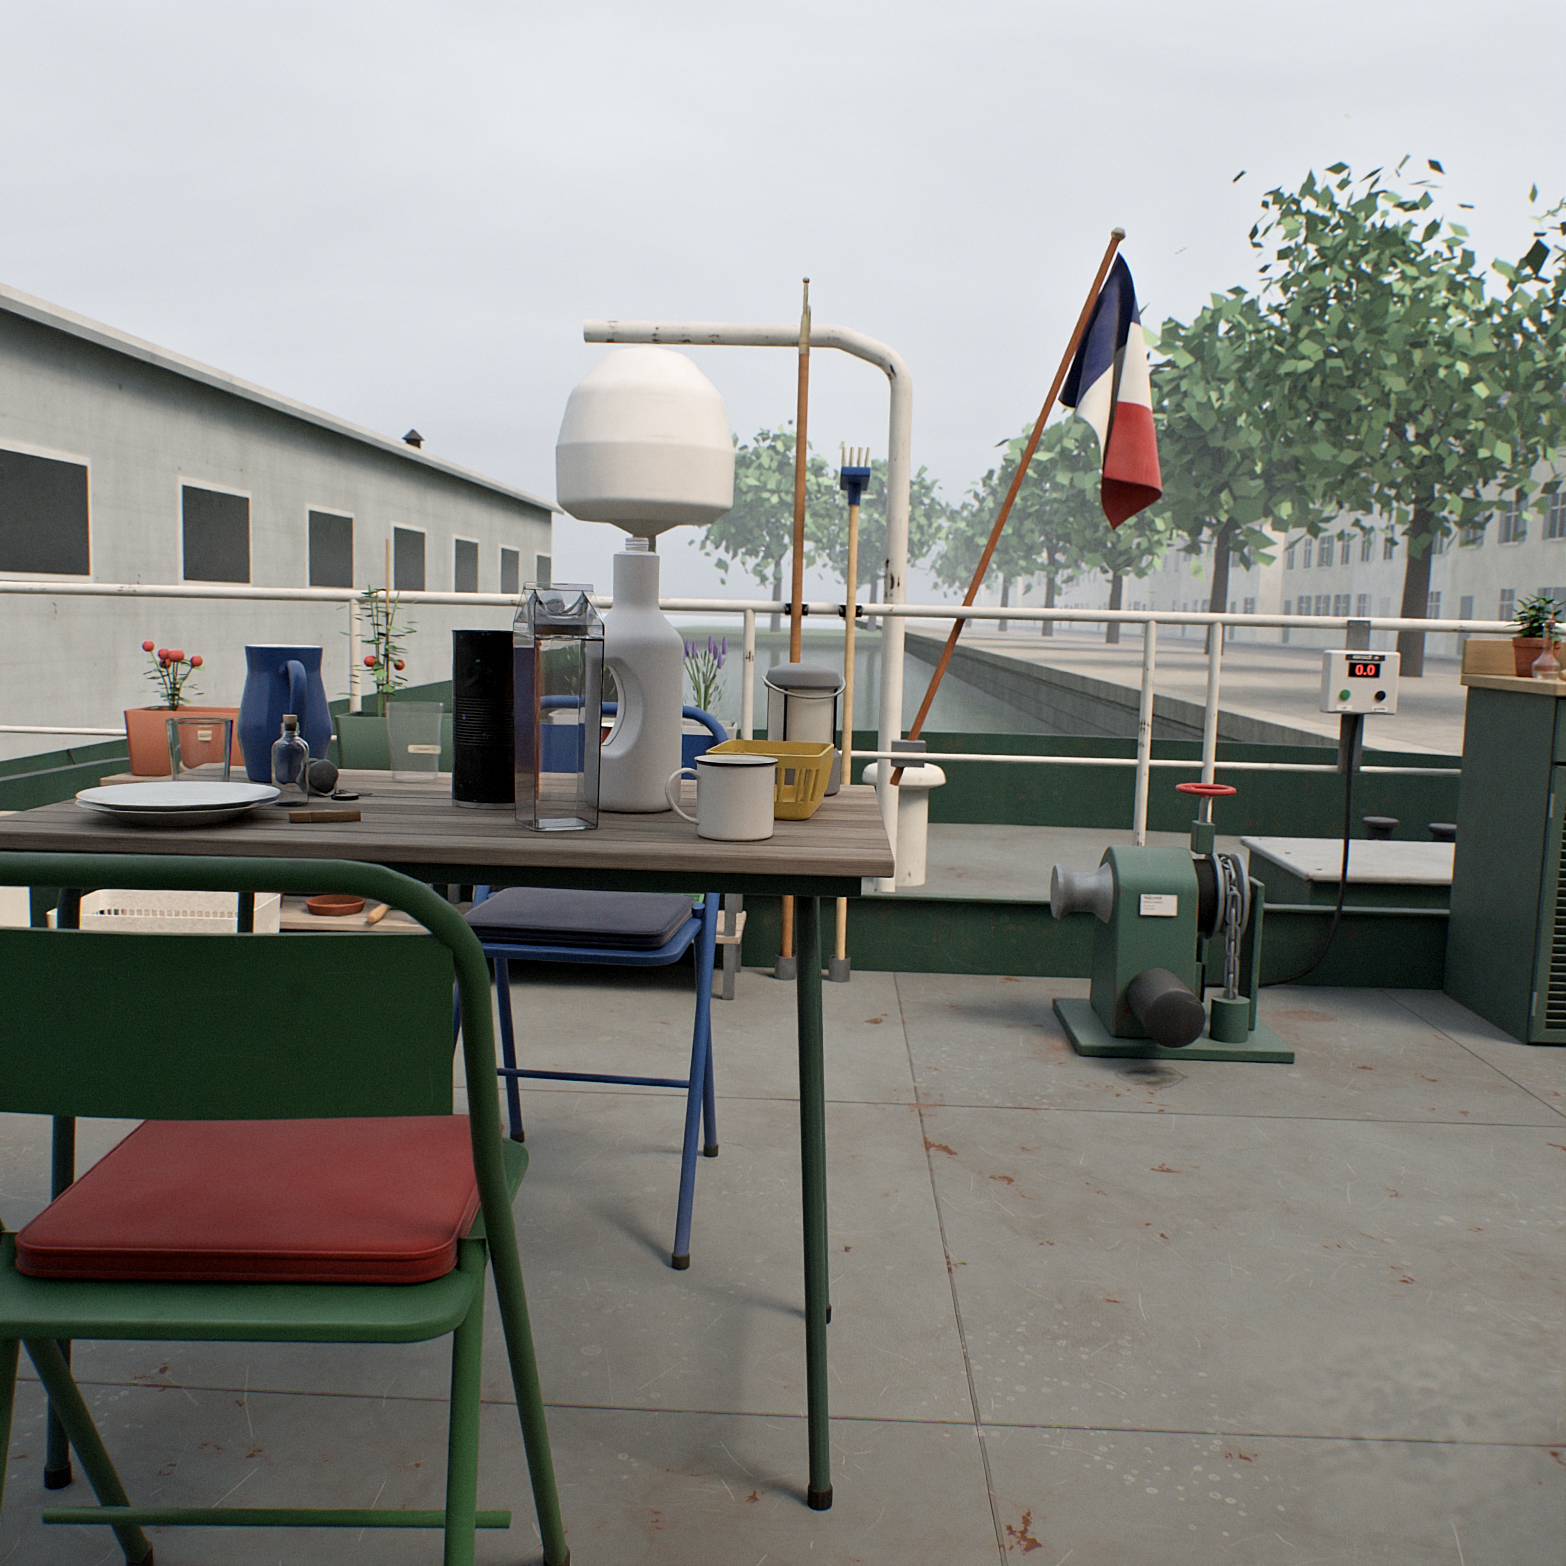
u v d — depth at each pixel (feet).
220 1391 5.858
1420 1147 8.989
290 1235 3.588
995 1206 7.929
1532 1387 6.153
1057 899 11.049
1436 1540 5.099
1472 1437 5.760
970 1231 7.598
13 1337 3.339
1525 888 11.362
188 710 12.681
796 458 12.532
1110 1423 5.806
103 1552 4.842
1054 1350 6.379
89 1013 3.069
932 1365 6.225
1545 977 11.161
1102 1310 6.761
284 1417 5.685
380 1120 4.389
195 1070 3.086
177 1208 3.689
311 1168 3.930
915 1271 7.117
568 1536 5.007
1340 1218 7.880
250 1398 5.813
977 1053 10.703
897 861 17.235
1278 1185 8.325
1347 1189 8.289
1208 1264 7.275
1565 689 10.860
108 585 12.907
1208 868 11.001
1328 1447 5.669
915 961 13.059
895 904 13.007
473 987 3.187
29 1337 3.340
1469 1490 5.402
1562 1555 5.027
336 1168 3.942
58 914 4.950
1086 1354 6.351
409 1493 5.223
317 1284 3.551
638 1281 6.932
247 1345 6.227
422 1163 4.043
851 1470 5.442
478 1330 3.622
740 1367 6.167
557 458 13.902
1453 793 20.737
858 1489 5.324
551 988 12.196
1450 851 16.830
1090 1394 6.022
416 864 4.775
